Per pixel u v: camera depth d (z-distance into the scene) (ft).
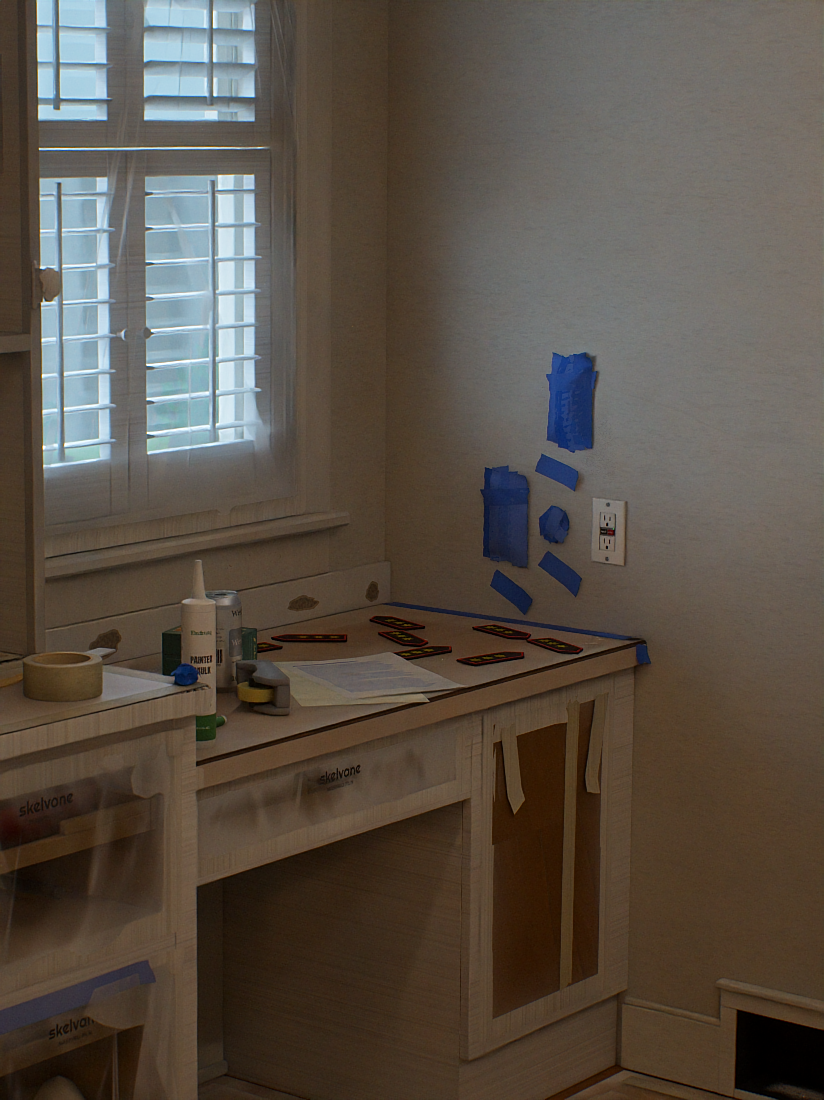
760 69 14.549
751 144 14.639
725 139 14.735
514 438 15.857
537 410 15.730
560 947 15.191
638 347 15.246
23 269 12.518
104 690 12.043
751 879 15.207
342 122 15.821
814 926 14.988
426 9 15.877
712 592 15.138
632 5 14.999
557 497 15.717
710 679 15.215
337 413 16.065
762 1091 15.317
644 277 15.165
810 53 14.351
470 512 16.124
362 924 14.938
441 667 14.592
